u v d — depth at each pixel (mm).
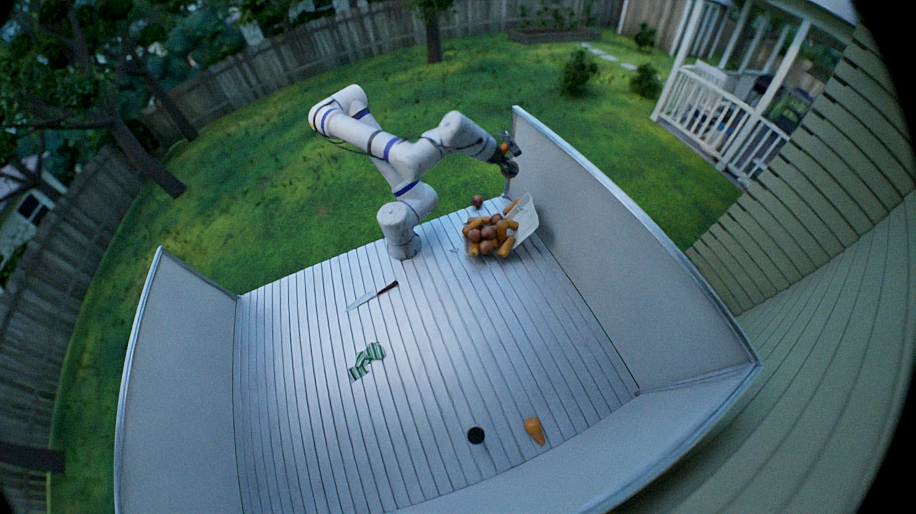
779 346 545
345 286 1335
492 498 591
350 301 1281
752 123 1770
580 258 1047
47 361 1745
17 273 1496
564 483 491
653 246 647
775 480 179
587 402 877
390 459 864
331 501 781
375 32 5903
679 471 408
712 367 512
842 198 520
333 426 953
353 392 1039
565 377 947
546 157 1017
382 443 901
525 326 1094
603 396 877
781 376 408
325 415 981
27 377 1313
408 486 801
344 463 865
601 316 1018
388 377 1061
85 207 3039
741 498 207
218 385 996
